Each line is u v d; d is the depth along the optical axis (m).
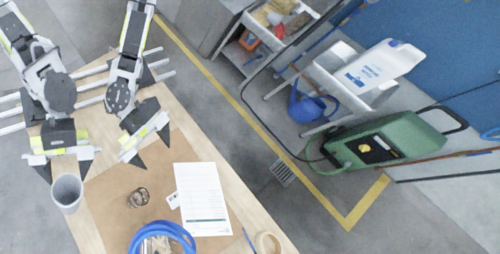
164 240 0.635
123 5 2.333
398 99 1.373
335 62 1.487
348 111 1.631
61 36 2.147
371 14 1.305
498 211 1.488
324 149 1.624
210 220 0.713
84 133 0.407
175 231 0.551
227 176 0.778
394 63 1.159
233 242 0.692
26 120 0.838
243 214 0.726
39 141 0.380
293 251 0.682
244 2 1.606
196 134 0.844
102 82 0.919
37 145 0.382
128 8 0.488
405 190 1.545
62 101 0.294
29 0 2.364
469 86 1.120
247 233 0.703
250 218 0.721
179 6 2.010
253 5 1.555
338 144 1.514
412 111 1.233
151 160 0.797
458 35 1.083
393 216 1.474
